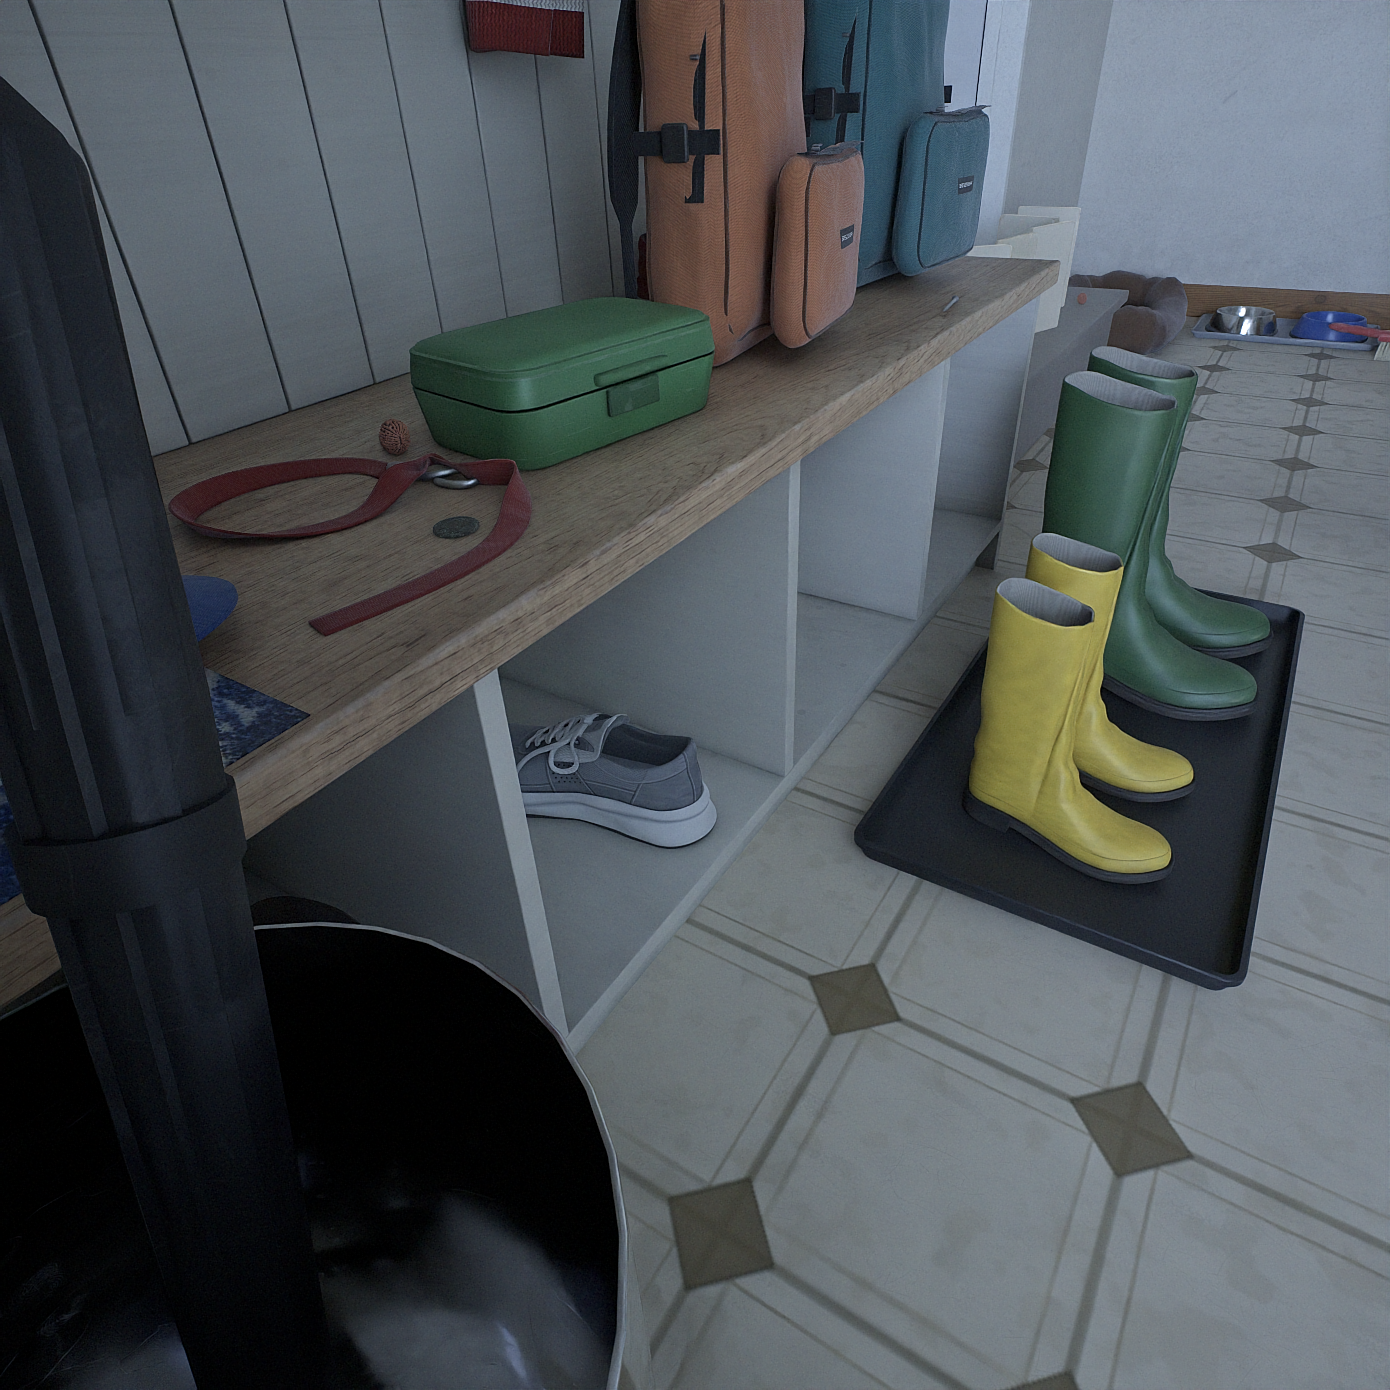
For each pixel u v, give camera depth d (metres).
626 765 0.885
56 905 0.201
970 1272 0.607
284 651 0.428
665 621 0.893
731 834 0.845
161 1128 0.220
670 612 0.883
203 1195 0.229
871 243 1.039
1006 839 0.943
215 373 0.702
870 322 0.948
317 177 0.728
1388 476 1.707
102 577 0.192
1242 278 2.728
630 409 0.644
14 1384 0.265
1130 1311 0.584
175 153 0.637
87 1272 0.281
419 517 0.559
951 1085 0.720
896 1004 0.785
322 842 0.702
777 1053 0.750
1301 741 1.061
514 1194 0.322
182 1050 0.219
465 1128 0.307
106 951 0.206
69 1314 0.279
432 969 0.257
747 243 0.750
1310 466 1.765
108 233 0.615
